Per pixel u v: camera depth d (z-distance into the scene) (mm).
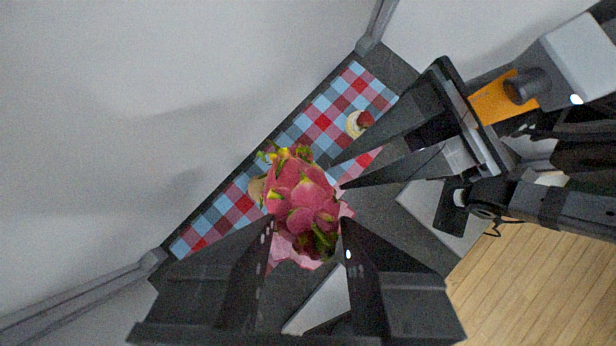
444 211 481
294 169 184
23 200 174
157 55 175
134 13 142
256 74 306
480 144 140
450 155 135
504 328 1135
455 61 464
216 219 509
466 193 432
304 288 486
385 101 549
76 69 140
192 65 209
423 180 501
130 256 419
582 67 81
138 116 203
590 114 146
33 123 142
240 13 209
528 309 1147
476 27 385
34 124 143
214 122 311
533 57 96
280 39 289
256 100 361
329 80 559
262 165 527
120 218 301
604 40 77
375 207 511
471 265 1183
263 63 299
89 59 141
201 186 444
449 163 135
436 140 167
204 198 510
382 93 552
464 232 484
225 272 74
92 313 360
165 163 290
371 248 97
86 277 344
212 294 70
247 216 509
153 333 58
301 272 491
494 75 157
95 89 157
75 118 161
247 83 304
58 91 140
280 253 493
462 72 472
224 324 71
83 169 198
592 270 1173
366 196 515
